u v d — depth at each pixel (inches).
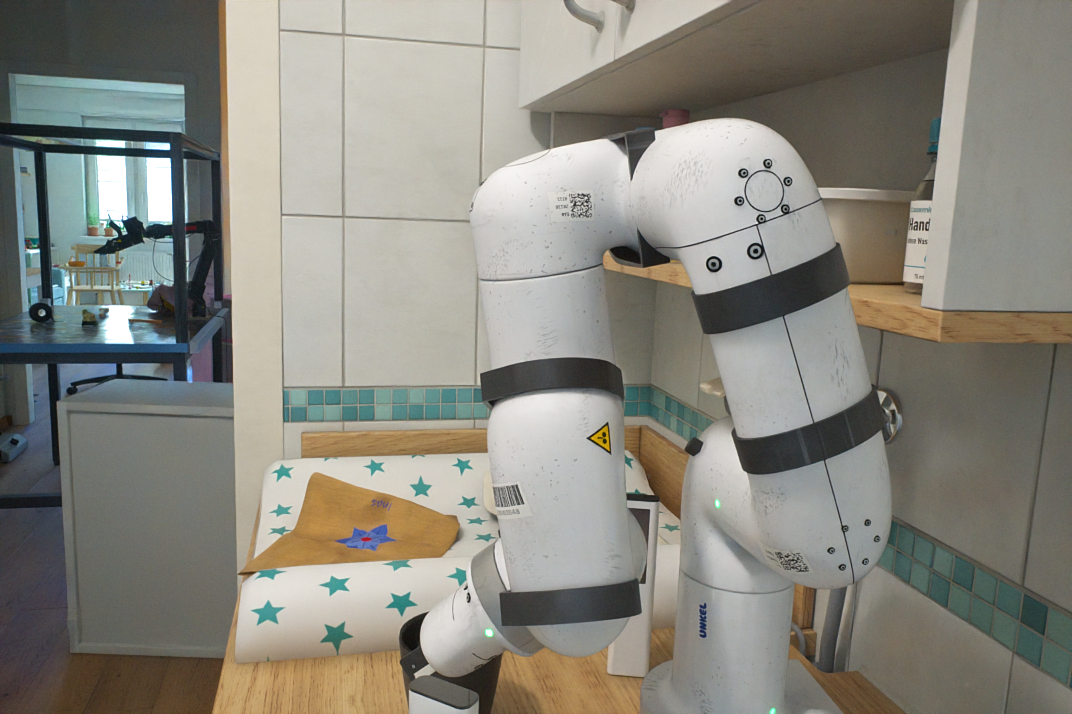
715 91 39.87
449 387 53.05
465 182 51.15
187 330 129.86
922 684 30.44
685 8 26.77
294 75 48.04
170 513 99.49
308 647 32.98
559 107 47.90
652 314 55.19
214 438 98.01
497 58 50.35
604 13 34.52
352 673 32.20
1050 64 18.12
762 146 17.00
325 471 47.88
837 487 18.20
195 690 94.80
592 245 20.50
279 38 47.83
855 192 24.55
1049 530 25.08
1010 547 26.52
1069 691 24.45
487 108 50.70
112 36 192.87
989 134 18.08
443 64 49.74
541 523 19.37
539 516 19.34
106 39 192.70
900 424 31.40
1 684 94.59
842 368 17.81
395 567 34.56
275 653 32.76
